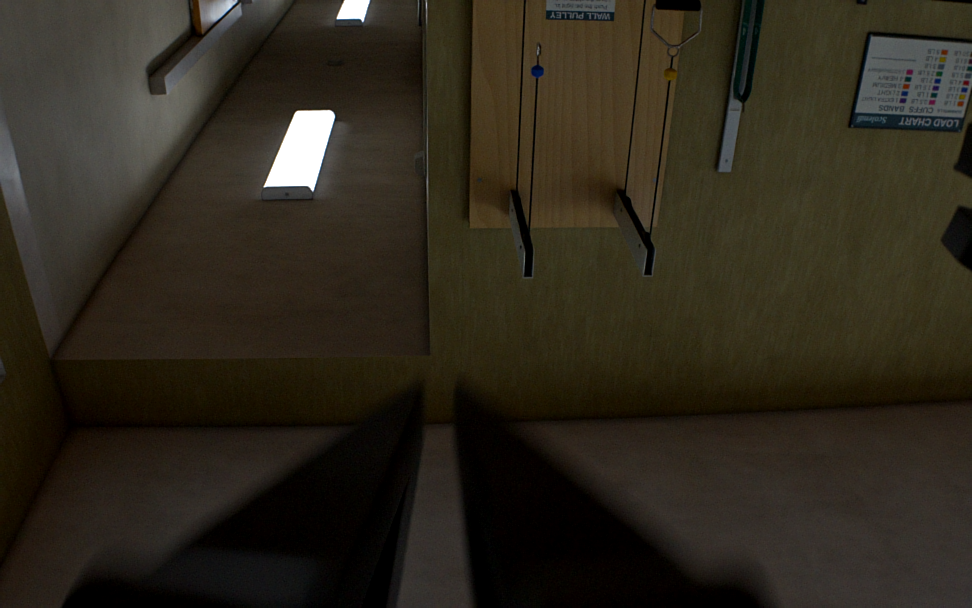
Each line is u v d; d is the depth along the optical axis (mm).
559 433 3070
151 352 2909
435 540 2597
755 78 2481
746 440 3042
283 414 3037
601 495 93
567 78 2401
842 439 3044
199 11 4633
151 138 4020
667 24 2333
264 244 3656
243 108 5344
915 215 2772
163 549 2513
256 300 3239
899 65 2470
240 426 3054
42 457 2747
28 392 2664
